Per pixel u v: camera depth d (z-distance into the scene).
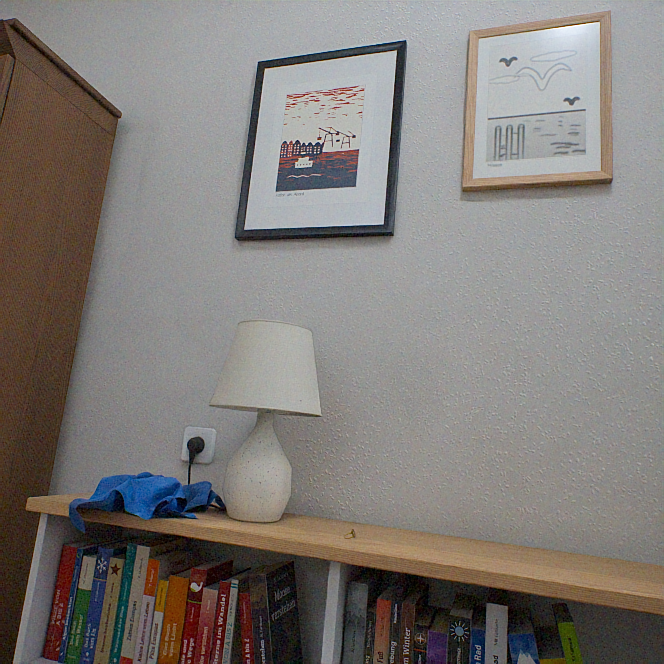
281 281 1.299
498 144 1.192
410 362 1.162
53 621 1.042
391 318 1.196
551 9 1.239
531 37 1.223
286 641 0.970
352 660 0.863
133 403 1.352
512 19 1.263
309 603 1.087
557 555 0.930
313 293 1.267
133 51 1.618
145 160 1.511
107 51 1.652
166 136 1.507
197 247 1.395
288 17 1.467
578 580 0.747
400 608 0.856
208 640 0.941
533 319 1.104
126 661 0.978
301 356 1.025
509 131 1.191
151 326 1.385
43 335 1.314
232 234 1.371
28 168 1.261
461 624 0.830
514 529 1.032
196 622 0.958
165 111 1.528
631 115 1.133
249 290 1.321
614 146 1.130
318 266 1.278
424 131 1.270
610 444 1.014
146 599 0.991
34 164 1.277
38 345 1.301
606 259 1.087
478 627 0.827
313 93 1.370
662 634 0.903
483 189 1.191
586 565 0.863
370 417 1.163
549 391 1.066
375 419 1.158
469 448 1.088
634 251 1.074
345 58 1.364
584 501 1.007
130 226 1.477
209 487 1.087
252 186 1.366
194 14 1.575
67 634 1.027
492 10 1.284
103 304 1.447
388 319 1.198
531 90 1.196
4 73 1.198
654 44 1.150
